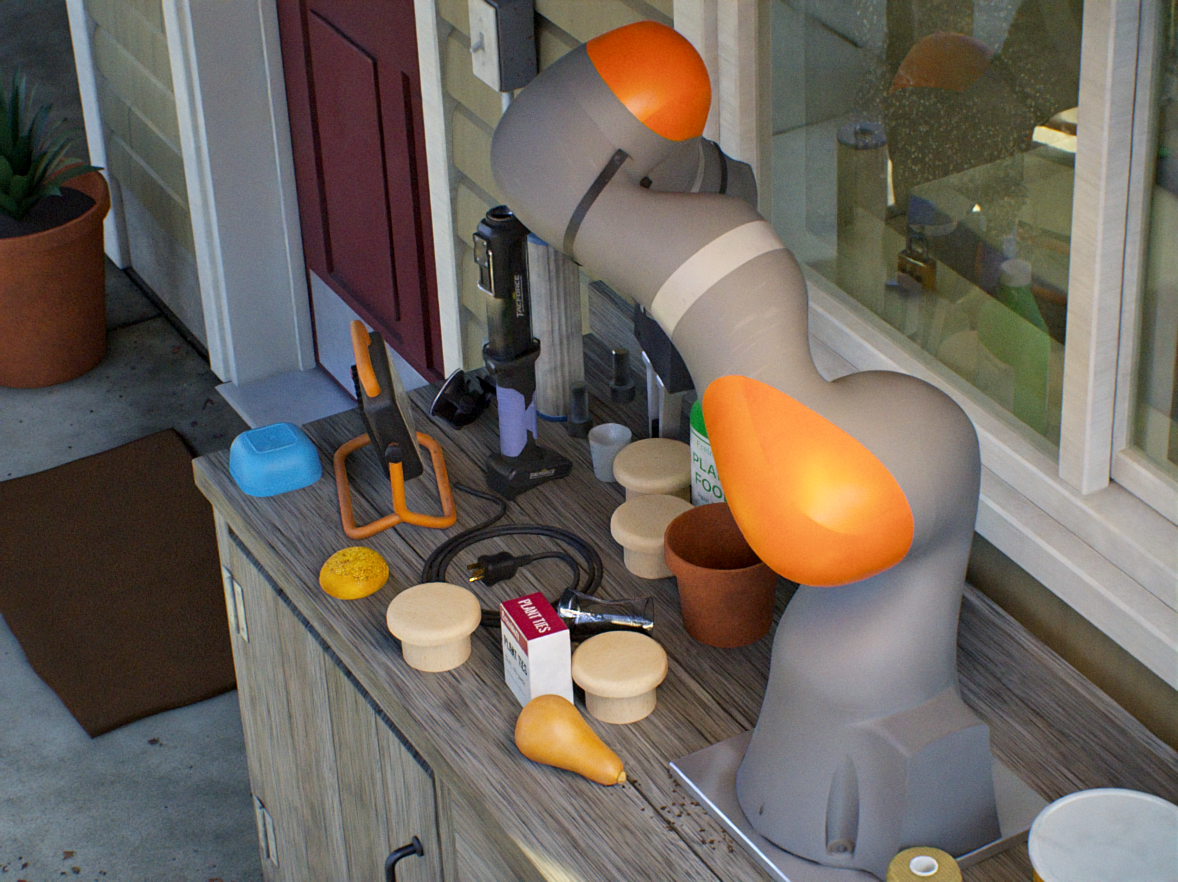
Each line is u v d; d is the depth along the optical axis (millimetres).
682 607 2947
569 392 3314
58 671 4398
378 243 4713
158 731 4274
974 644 2887
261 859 3623
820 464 2419
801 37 3153
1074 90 6027
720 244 2515
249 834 4058
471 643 2964
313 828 3353
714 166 2866
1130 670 2763
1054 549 2780
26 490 4849
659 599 3016
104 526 4750
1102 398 2727
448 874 2951
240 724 4279
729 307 2497
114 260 5552
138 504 4803
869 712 2553
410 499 3205
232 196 4938
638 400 3365
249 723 3477
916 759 2517
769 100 3171
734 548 2983
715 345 2498
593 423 3326
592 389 3392
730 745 2772
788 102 3186
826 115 3277
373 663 2942
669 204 2545
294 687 3247
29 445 4994
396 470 3083
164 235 5281
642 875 2639
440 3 3776
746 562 2985
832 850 2612
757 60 3137
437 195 3954
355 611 3023
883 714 2554
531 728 2749
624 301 3428
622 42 2575
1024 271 3356
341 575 3030
